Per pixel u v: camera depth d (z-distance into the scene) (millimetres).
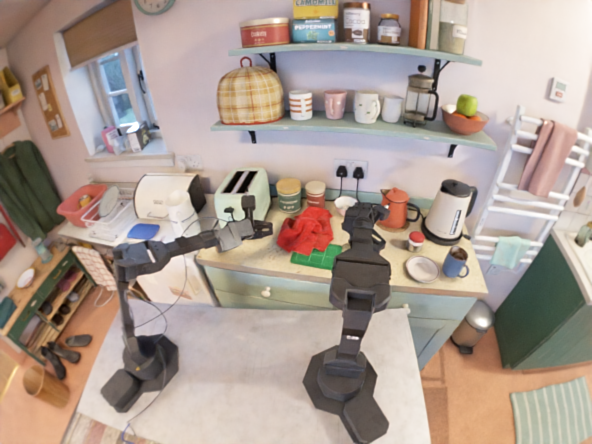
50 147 1436
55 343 1418
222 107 891
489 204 1022
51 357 1333
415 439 538
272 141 1147
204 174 1342
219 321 853
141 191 1207
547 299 1043
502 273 1354
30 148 1373
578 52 536
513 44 648
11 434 809
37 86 1083
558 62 609
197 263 1069
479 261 1336
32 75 1025
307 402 646
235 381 695
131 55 1197
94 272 1359
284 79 956
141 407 613
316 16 694
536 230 1111
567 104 694
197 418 606
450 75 804
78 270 1869
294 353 761
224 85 841
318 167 1188
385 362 719
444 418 1177
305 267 956
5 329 1052
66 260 1667
